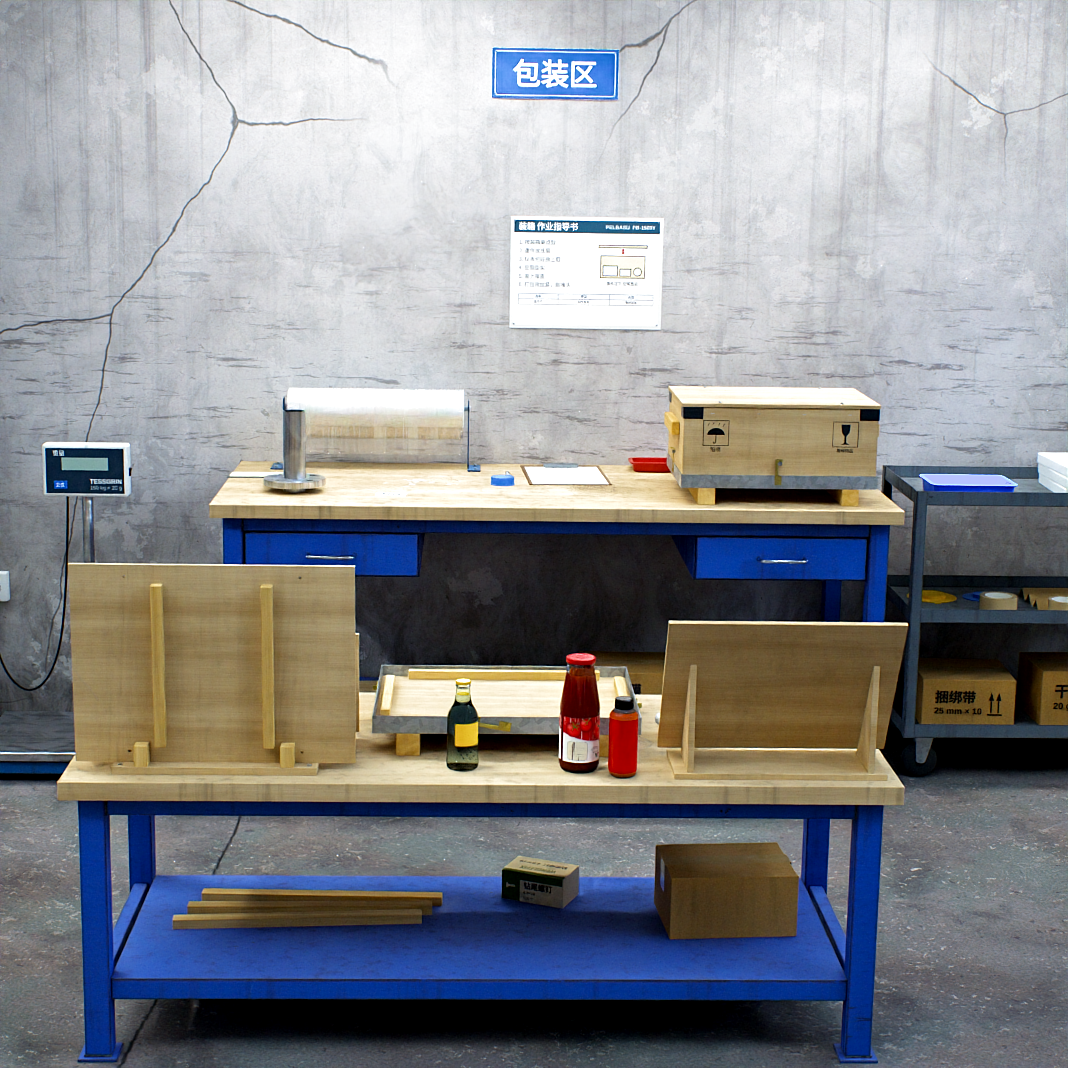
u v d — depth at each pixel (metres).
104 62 5.541
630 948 3.897
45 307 5.668
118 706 3.648
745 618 5.909
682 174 5.649
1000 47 5.607
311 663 3.639
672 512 5.100
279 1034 3.856
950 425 5.814
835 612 5.826
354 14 5.536
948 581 5.822
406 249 5.667
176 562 5.824
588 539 5.848
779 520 5.113
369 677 5.857
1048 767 5.626
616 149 5.630
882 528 5.156
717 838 4.999
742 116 5.623
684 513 5.102
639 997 3.757
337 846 4.897
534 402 5.764
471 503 5.136
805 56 5.595
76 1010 3.948
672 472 5.370
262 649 3.610
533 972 3.776
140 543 5.810
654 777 3.681
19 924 4.377
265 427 5.754
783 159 5.649
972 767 5.614
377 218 5.647
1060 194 5.692
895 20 5.584
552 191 5.647
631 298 5.710
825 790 3.646
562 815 3.677
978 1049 3.841
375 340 5.715
